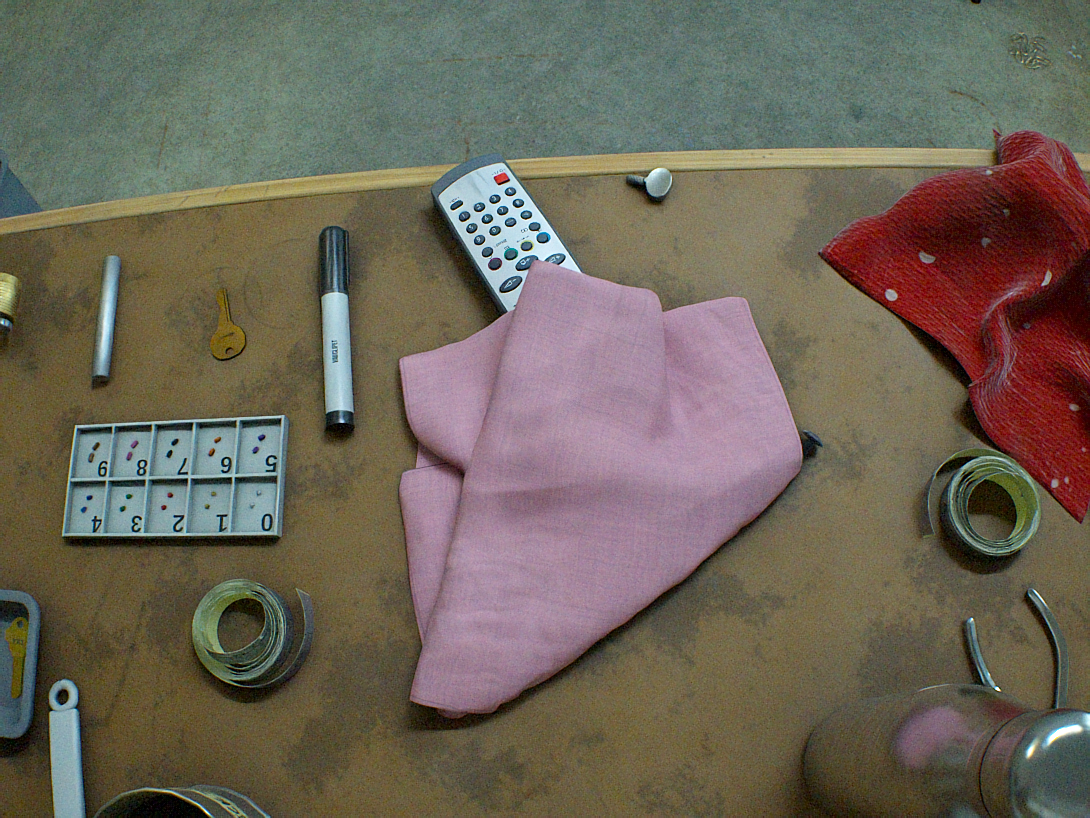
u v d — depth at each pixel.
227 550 0.551
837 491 0.533
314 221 0.619
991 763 0.255
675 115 1.684
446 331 0.585
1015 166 0.523
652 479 0.504
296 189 0.629
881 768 0.331
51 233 0.640
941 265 0.567
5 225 0.648
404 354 0.582
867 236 0.567
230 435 0.572
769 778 0.486
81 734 0.520
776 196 0.597
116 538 0.557
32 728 0.523
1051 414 0.534
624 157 0.615
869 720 0.378
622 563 0.504
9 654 0.536
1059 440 0.529
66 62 1.884
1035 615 0.499
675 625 0.517
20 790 0.511
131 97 1.821
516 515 0.516
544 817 0.489
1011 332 0.545
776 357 0.562
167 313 0.607
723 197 0.600
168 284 0.614
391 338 0.587
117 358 0.600
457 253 0.602
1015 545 0.504
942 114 1.647
